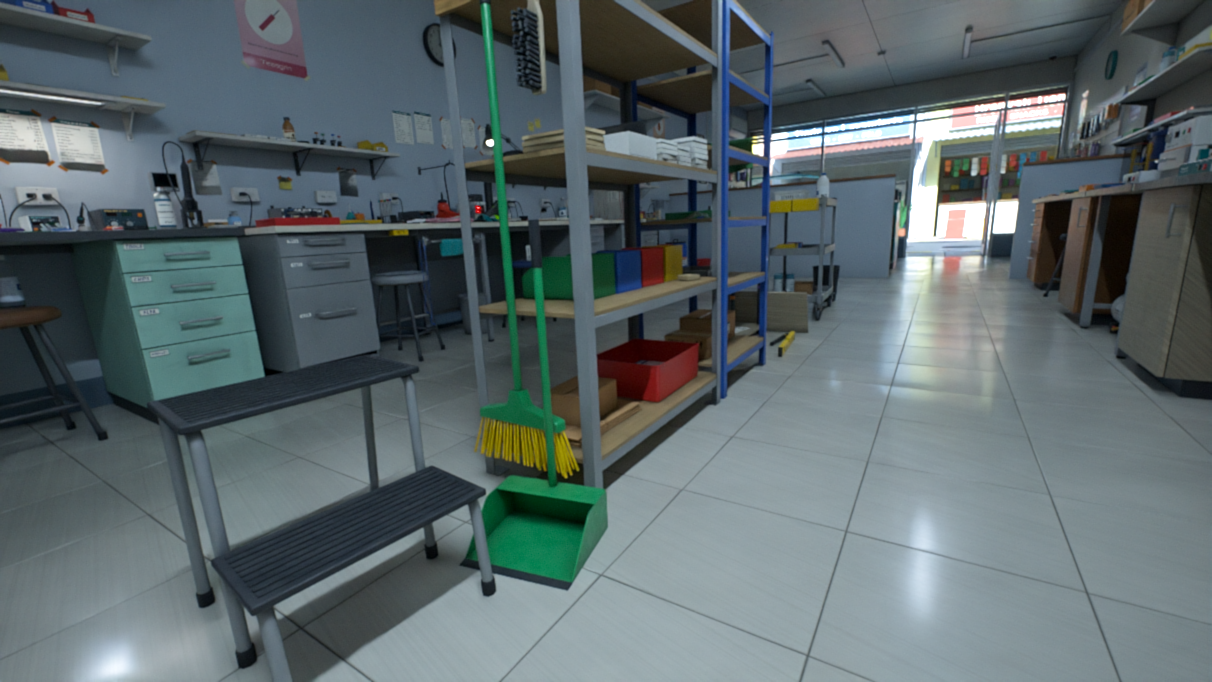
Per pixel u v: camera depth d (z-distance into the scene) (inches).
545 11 51.58
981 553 41.73
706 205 271.29
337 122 126.51
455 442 69.73
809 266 249.41
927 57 269.79
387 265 141.15
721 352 80.27
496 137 46.38
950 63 282.54
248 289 98.24
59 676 34.02
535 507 50.50
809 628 34.93
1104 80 223.26
